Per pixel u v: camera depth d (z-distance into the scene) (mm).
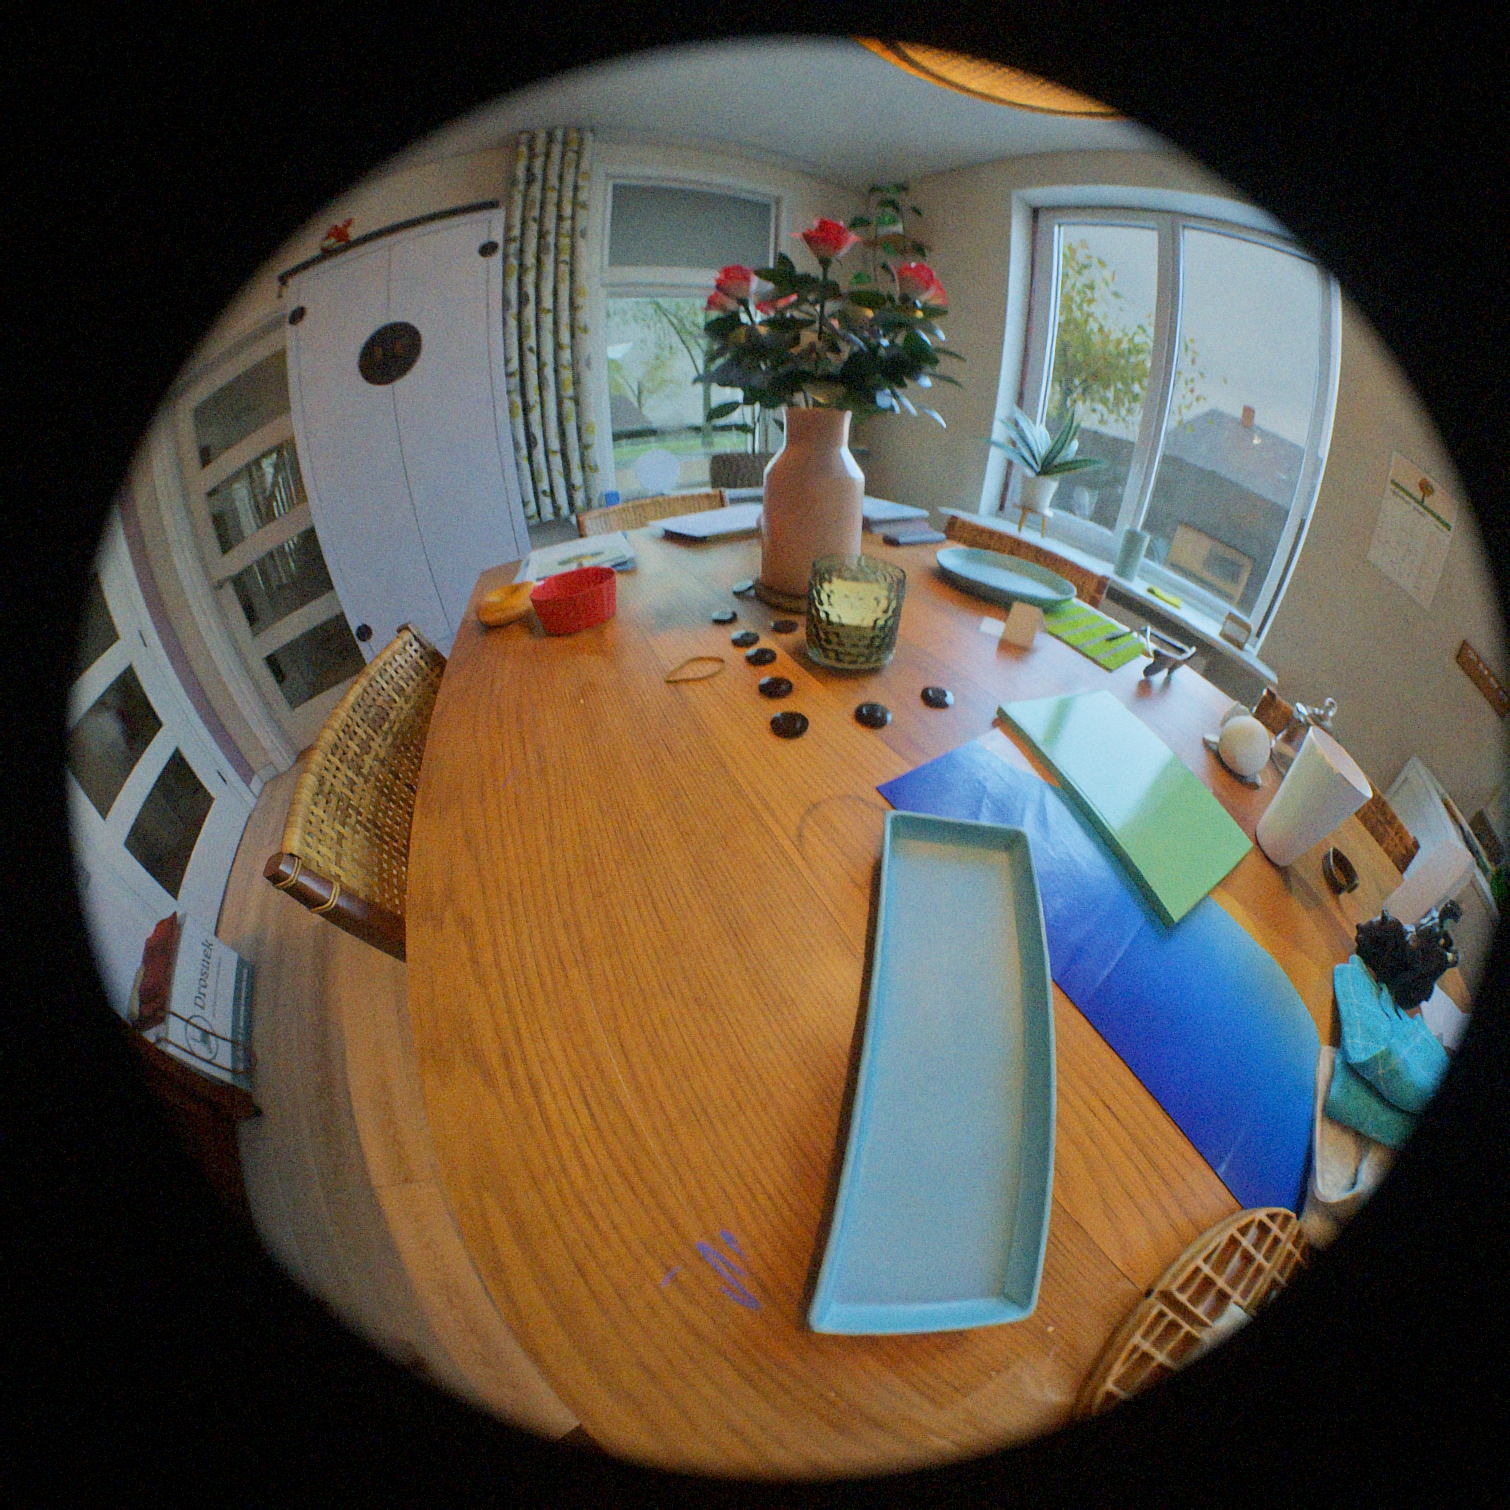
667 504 1029
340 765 269
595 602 437
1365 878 176
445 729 316
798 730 319
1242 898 198
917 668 402
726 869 234
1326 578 543
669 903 216
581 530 893
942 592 573
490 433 936
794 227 1020
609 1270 76
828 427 378
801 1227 101
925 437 1735
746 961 194
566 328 933
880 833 256
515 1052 145
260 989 503
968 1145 122
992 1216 94
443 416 792
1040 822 261
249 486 527
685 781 282
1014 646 458
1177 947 182
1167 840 233
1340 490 361
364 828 271
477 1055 139
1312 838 175
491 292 575
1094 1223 80
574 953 189
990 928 201
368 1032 590
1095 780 278
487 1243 69
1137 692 408
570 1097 135
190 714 580
